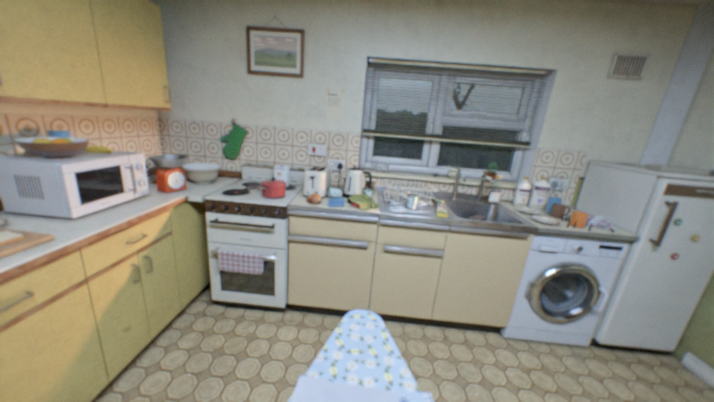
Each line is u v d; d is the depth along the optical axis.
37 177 1.224
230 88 2.160
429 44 1.986
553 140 2.110
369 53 2.028
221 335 1.817
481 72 2.075
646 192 1.658
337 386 0.599
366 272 1.877
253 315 2.019
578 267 1.746
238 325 1.913
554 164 2.153
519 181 2.328
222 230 1.834
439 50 1.993
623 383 1.693
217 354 1.673
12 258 0.947
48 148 1.226
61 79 1.250
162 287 1.666
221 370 1.572
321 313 2.086
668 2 1.827
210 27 2.050
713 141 1.832
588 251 1.750
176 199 1.692
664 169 1.626
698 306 1.832
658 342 1.843
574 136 2.093
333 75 2.085
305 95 2.138
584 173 2.162
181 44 2.095
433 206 1.993
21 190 1.248
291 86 2.127
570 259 1.777
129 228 1.385
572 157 2.130
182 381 1.491
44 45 1.174
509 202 2.247
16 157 1.265
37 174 1.221
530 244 1.746
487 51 1.974
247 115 2.209
